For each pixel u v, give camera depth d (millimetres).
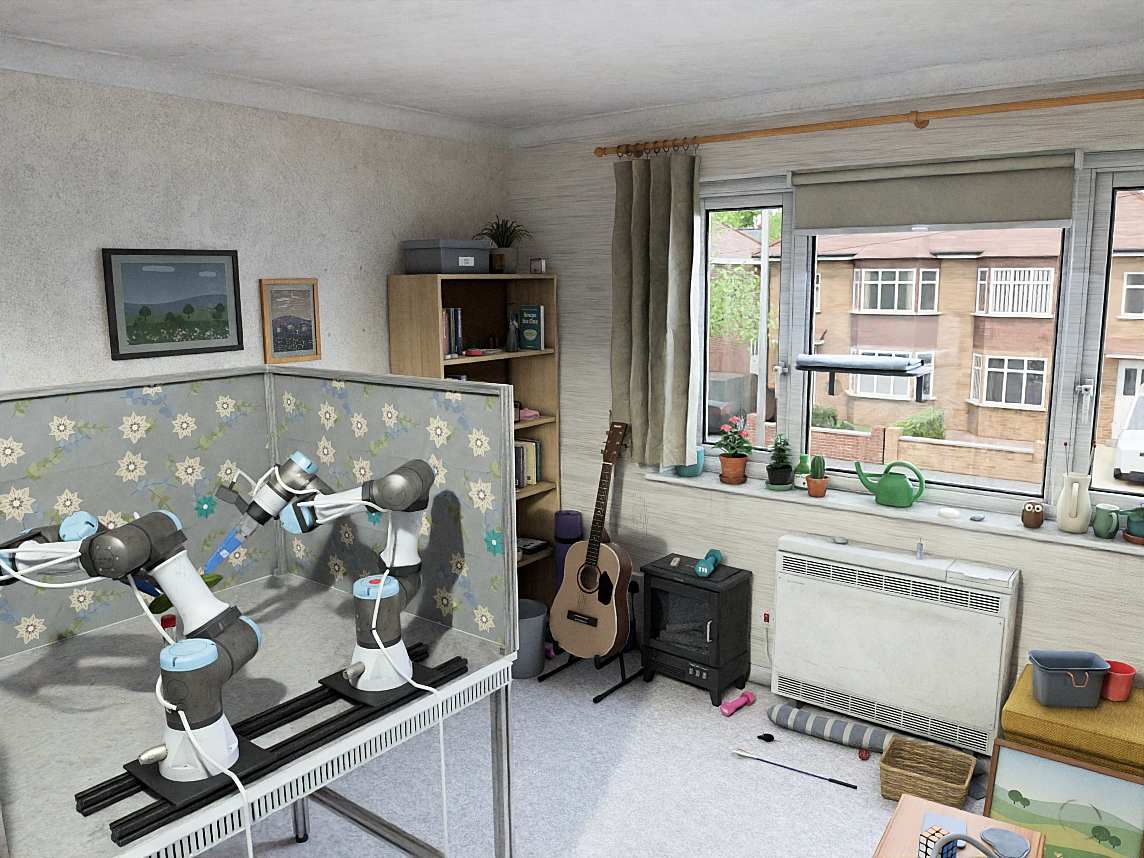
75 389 1981
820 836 2609
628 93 3231
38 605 1975
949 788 2653
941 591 2946
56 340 2553
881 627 3092
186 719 1385
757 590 3580
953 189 2948
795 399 3509
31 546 1433
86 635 2054
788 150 3236
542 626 3694
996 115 2788
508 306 4105
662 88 3149
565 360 4029
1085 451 2905
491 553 1974
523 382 4115
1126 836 2334
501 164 4025
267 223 3083
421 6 2169
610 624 3509
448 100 3323
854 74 2932
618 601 3540
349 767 1567
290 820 2709
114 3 2082
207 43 2461
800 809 2747
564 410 4074
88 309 2618
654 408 3613
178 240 2826
